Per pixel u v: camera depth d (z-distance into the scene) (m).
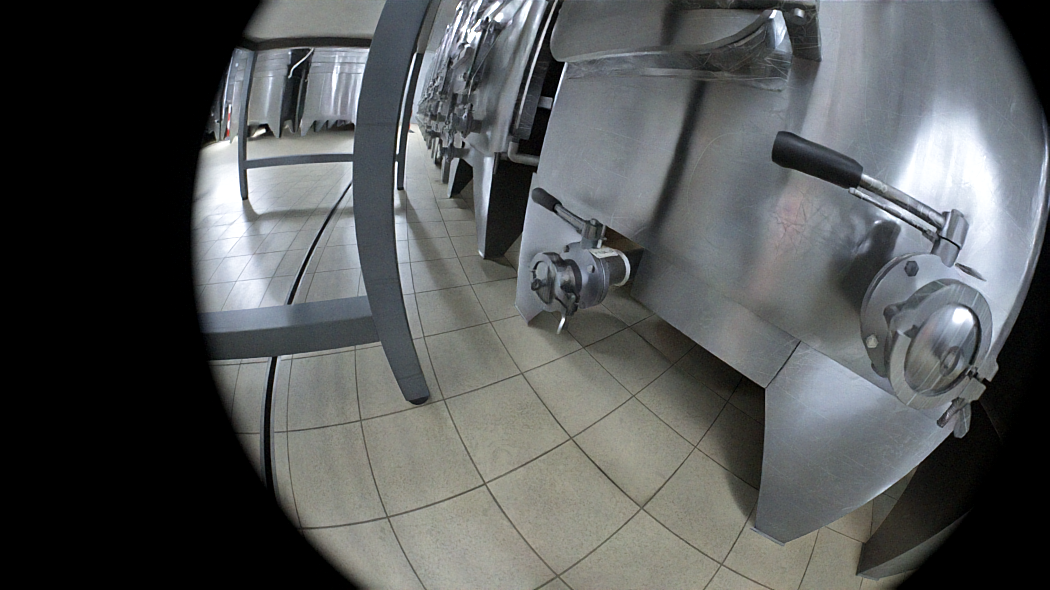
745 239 0.250
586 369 0.547
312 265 0.391
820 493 0.171
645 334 0.733
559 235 0.490
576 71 0.408
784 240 0.222
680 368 0.629
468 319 0.556
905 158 0.131
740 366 0.268
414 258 0.678
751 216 0.244
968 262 0.087
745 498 0.291
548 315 0.686
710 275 0.282
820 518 0.156
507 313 0.634
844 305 0.182
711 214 0.274
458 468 0.240
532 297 0.592
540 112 0.751
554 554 0.167
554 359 0.545
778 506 0.208
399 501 0.137
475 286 0.685
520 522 0.200
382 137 0.169
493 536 0.163
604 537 0.211
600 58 0.308
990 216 0.065
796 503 0.190
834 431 0.181
